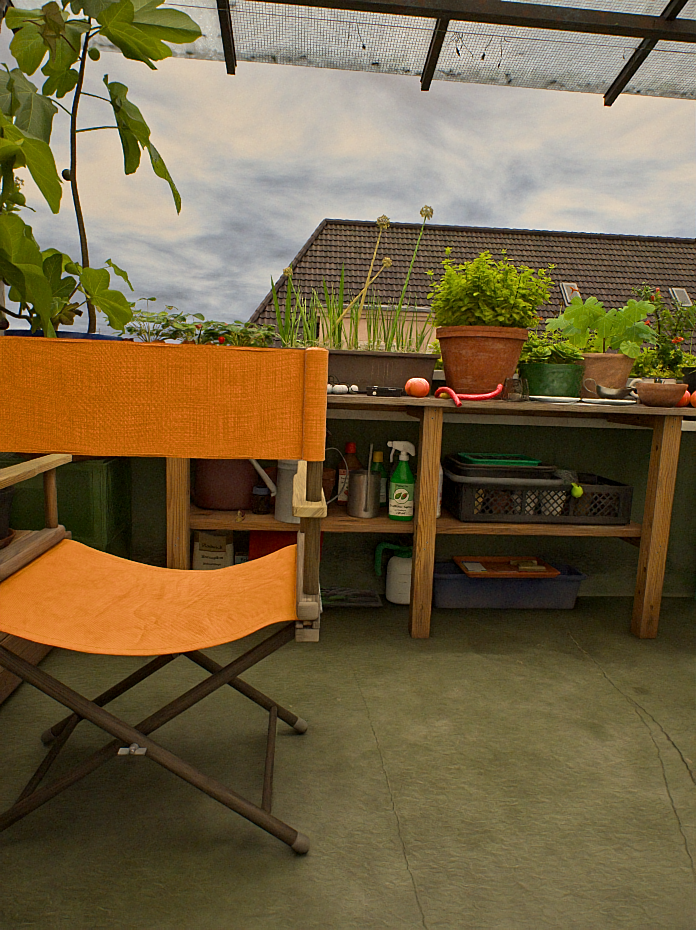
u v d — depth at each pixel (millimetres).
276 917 917
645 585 1985
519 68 2529
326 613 2121
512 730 1443
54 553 1248
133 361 874
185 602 1150
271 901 945
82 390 873
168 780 1217
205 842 1059
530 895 976
